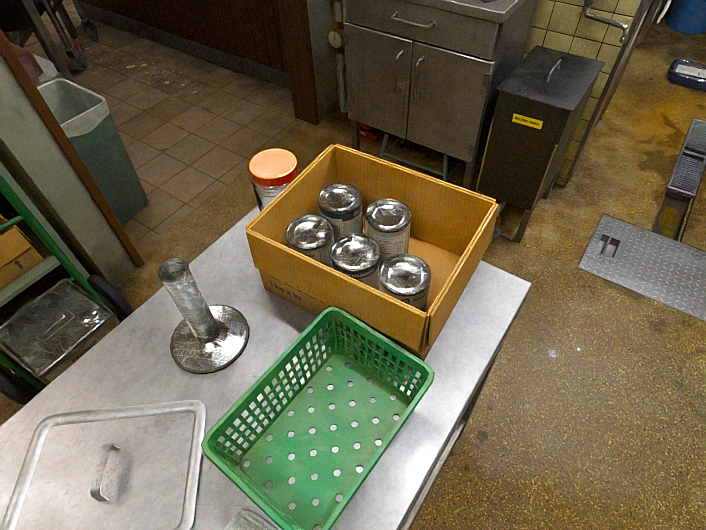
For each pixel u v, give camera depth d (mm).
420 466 594
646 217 1936
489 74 1464
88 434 632
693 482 1275
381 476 588
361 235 705
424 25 1451
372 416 634
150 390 673
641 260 1788
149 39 3174
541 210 1982
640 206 1979
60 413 649
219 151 2327
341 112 2496
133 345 723
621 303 1663
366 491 577
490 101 1600
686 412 1401
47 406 662
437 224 791
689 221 1913
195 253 1884
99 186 1830
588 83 1475
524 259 1809
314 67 2246
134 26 3176
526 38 1634
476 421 1403
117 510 570
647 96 2529
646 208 1970
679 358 1517
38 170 1369
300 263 641
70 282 1350
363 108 1885
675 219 1988
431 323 578
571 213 1965
